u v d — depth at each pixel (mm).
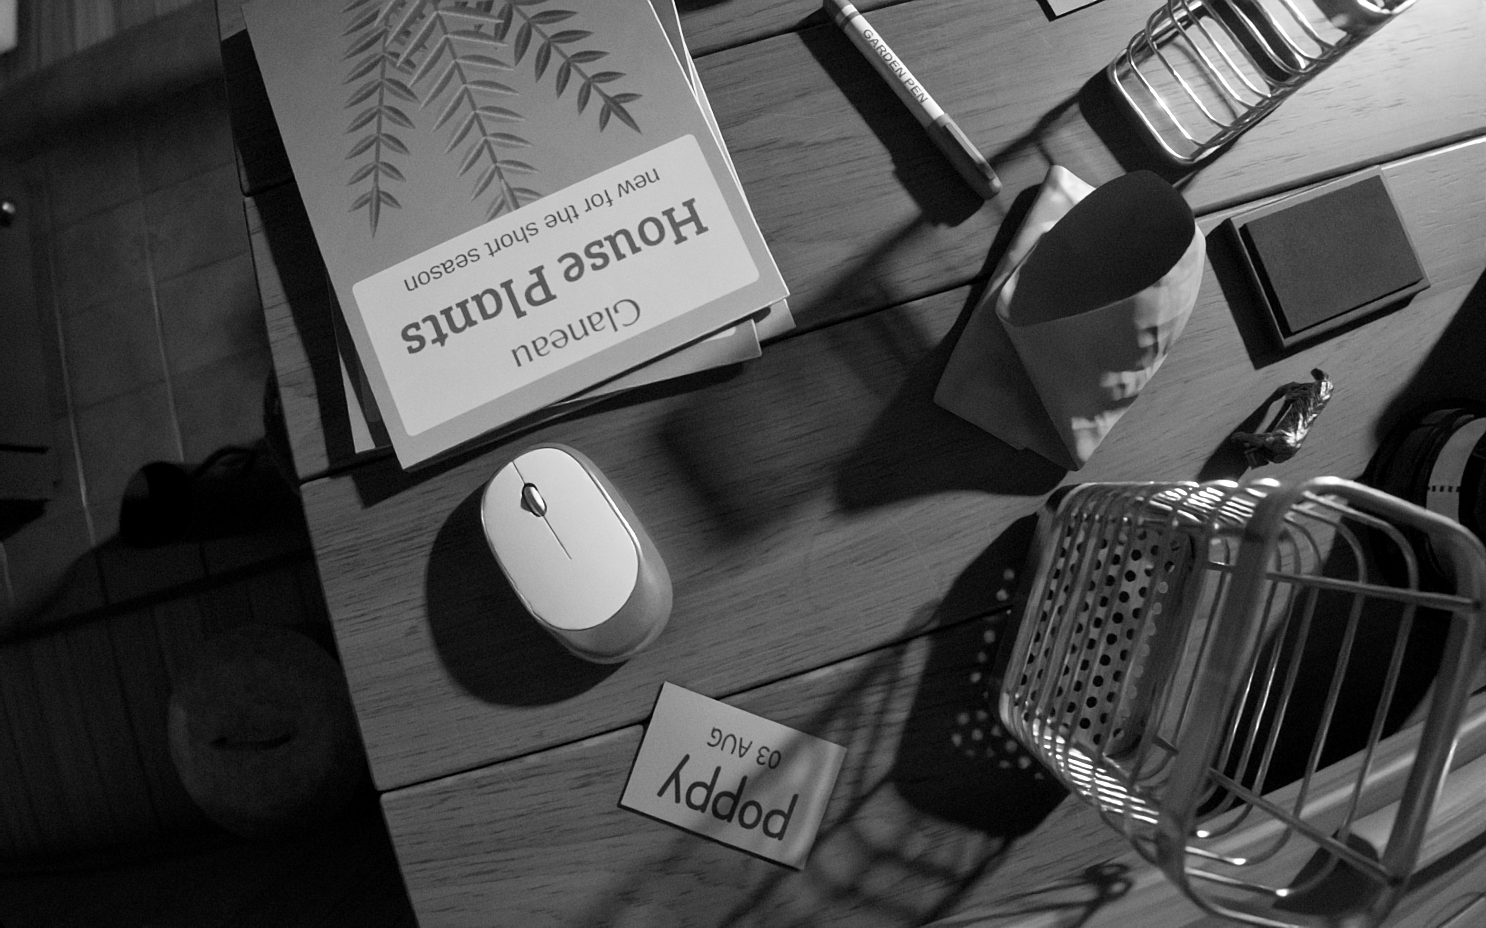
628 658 352
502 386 366
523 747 359
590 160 380
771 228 391
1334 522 249
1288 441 335
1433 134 400
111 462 1100
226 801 804
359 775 822
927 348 383
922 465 376
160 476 982
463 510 373
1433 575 345
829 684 363
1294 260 378
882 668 364
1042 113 399
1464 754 280
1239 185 395
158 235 1144
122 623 1081
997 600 368
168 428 1106
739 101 399
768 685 366
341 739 819
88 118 1170
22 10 1211
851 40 398
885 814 356
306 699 819
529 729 360
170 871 901
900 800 357
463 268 373
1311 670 364
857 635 366
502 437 373
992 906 292
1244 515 296
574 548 342
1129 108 391
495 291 371
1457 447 341
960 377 370
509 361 367
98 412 1109
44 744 1055
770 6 406
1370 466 376
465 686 363
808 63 402
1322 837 217
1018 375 372
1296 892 211
